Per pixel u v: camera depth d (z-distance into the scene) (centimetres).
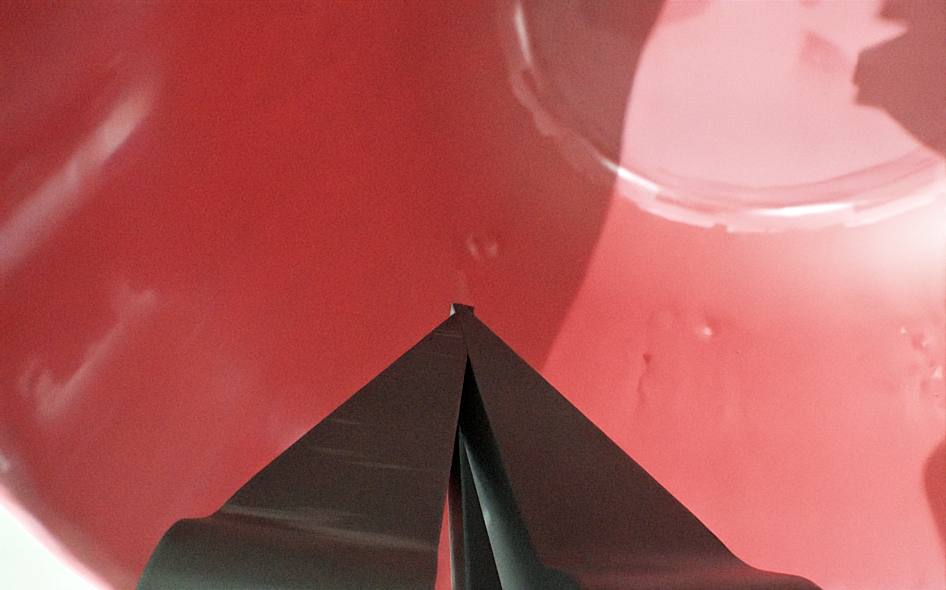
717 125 25.7
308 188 20.7
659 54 24.2
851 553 25.8
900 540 25.5
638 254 28.0
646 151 26.7
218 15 15.3
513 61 24.5
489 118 25.0
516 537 8.5
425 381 10.6
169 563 6.2
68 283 14.6
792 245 27.9
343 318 22.5
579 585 6.7
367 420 9.6
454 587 11.3
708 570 7.6
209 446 19.1
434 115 23.8
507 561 8.8
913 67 23.7
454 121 24.4
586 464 9.4
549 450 9.6
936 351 26.4
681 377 27.8
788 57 23.8
